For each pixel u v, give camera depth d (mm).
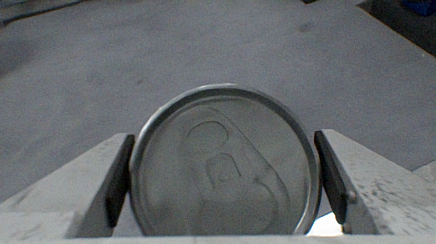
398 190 99
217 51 2028
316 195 120
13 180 1545
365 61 1937
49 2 2384
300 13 2225
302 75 1886
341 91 1806
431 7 2014
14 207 97
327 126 1671
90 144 1650
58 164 1588
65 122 1737
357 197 100
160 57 2012
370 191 99
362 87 1819
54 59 2028
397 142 1604
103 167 114
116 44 2095
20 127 1727
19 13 2314
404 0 2105
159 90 1852
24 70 1977
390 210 86
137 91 1852
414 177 105
